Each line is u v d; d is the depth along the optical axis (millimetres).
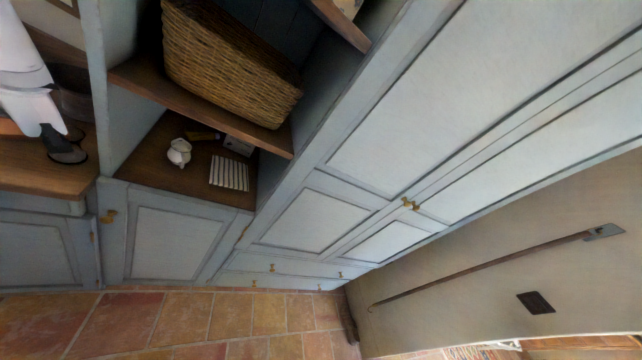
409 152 600
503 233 1083
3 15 282
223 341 1127
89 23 324
